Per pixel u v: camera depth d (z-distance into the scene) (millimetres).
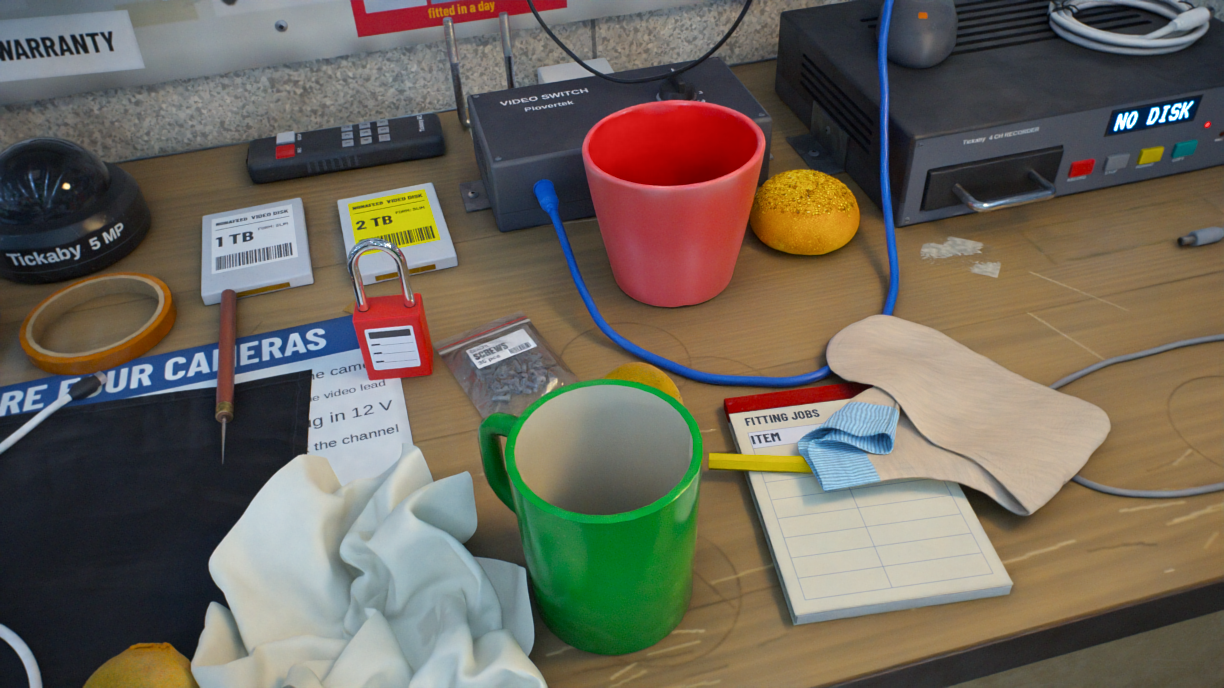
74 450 535
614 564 380
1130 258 627
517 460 399
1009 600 438
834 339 569
